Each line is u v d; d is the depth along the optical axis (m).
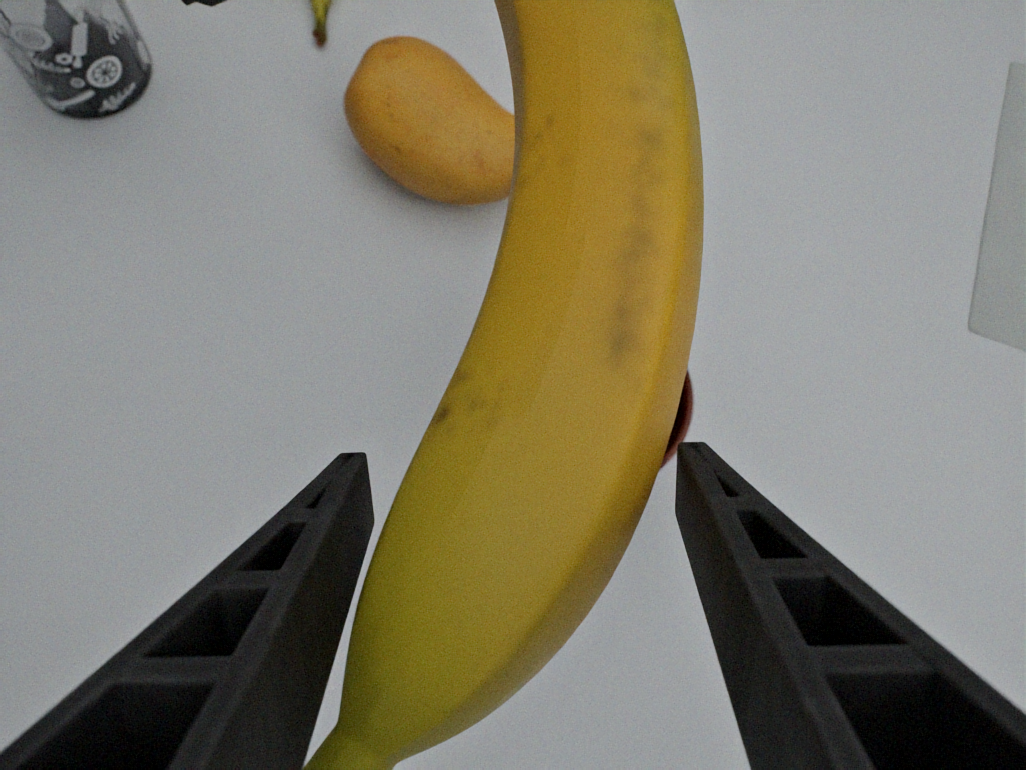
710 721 0.380
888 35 0.507
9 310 0.408
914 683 0.066
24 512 0.381
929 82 0.499
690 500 0.106
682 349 0.109
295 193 0.440
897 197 0.473
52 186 0.429
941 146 0.486
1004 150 0.488
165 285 0.419
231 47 0.463
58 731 0.064
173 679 0.069
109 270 0.419
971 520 0.420
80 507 0.384
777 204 0.465
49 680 0.361
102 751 0.068
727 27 0.498
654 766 0.373
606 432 0.098
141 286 0.418
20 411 0.394
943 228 0.470
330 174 0.446
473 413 0.102
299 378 0.411
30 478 0.385
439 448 0.102
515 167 0.121
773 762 0.071
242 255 0.427
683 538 0.112
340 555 0.100
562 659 0.383
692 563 0.106
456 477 0.098
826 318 0.446
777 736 0.069
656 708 0.380
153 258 0.423
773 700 0.070
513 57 0.134
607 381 0.100
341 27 0.474
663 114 0.116
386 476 0.400
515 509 0.095
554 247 0.109
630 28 0.122
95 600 0.372
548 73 0.123
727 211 0.460
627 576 0.396
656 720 0.378
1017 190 0.480
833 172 0.474
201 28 0.465
